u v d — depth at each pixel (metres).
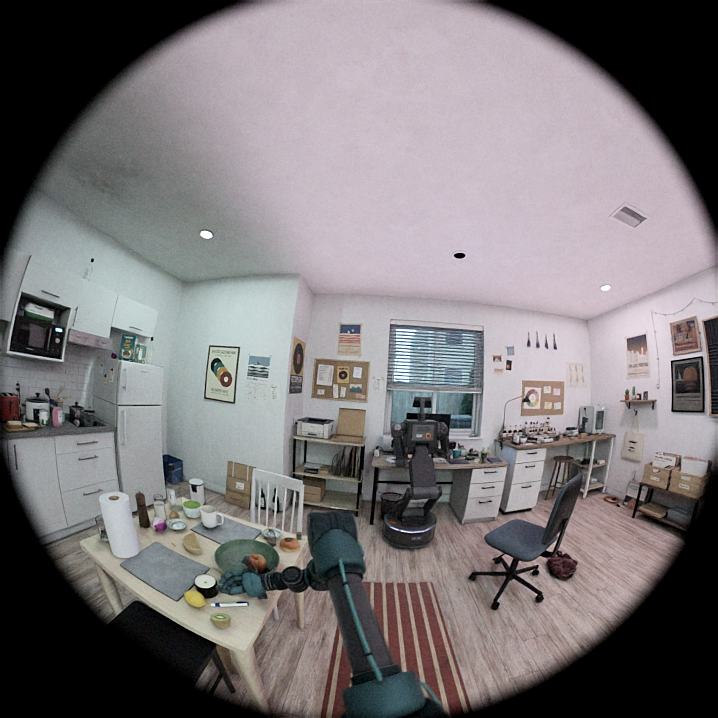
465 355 3.169
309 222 1.787
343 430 2.994
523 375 3.020
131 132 0.603
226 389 2.617
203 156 0.967
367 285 3.018
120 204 1.128
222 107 0.673
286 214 1.671
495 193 1.229
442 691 0.383
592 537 1.293
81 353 1.347
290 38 0.397
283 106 0.743
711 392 0.794
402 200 1.475
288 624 0.820
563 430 2.837
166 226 1.589
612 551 0.981
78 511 0.804
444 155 1.026
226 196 1.380
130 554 0.433
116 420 1.403
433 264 2.336
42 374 0.910
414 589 1.222
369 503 2.847
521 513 2.208
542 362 3.018
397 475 2.971
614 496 1.865
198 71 0.440
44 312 0.813
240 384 2.620
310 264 2.528
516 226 1.497
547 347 3.005
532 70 0.394
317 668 0.537
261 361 2.636
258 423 2.543
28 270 0.594
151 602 0.305
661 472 1.109
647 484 1.240
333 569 0.343
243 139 0.914
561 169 0.846
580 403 2.863
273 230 1.882
